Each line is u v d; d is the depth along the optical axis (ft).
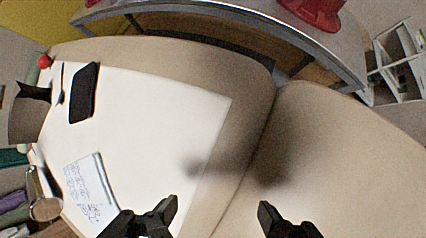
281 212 0.453
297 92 0.489
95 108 0.576
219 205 0.567
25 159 1.314
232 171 0.556
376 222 0.202
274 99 0.550
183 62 0.542
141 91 0.556
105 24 1.974
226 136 0.547
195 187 0.562
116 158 0.579
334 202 0.351
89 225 0.603
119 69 0.559
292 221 0.422
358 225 0.258
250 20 0.613
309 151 0.441
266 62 1.867
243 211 0.529
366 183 0.285
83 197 0.565
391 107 1.310
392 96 1.243
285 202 0.454
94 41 0.568
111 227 0.168
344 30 0.474
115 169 0.582
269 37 2.603
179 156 0.559
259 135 0.554
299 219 0.410
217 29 2.663
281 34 0.620
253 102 0.538
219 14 0.643
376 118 0.287
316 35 0.505
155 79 0.551
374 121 0.292
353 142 0.346
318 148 0.424
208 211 0.568
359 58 0.481
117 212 0.563
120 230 0.170
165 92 0.551
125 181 0.582
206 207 0.567
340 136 0.380
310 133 0.446
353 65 0.493
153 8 0.651
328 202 0.365
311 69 2.582
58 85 0.601
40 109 0.517
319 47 0.532
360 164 0.316
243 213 0.527
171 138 0.558
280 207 0.459
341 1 0.241
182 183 0.564
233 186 0.561
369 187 0.272
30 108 0.392
